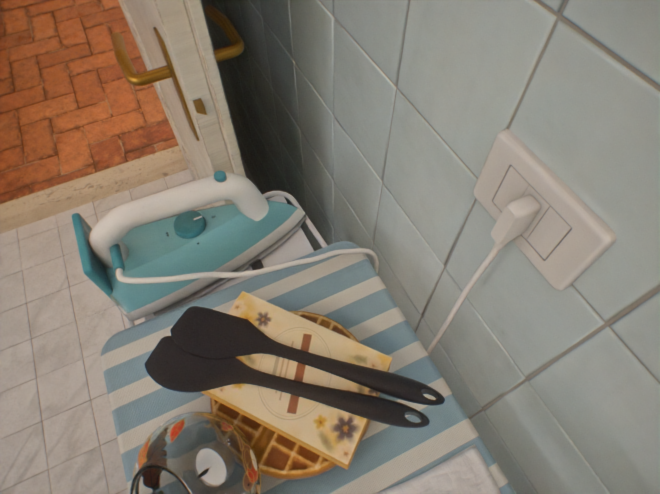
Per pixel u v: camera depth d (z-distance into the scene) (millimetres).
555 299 357
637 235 265
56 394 1357
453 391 650
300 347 431
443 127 408
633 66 229
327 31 563
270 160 1289
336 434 388
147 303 528
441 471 439
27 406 1340
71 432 1297
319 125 742
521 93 306
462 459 445
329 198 862
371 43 471
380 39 450
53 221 1713
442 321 586
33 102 2091
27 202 1766
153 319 535
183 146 1496
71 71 2212
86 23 2438
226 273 497
